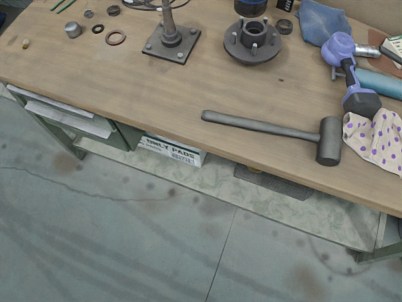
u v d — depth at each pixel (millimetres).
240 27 787
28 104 1072
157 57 824
